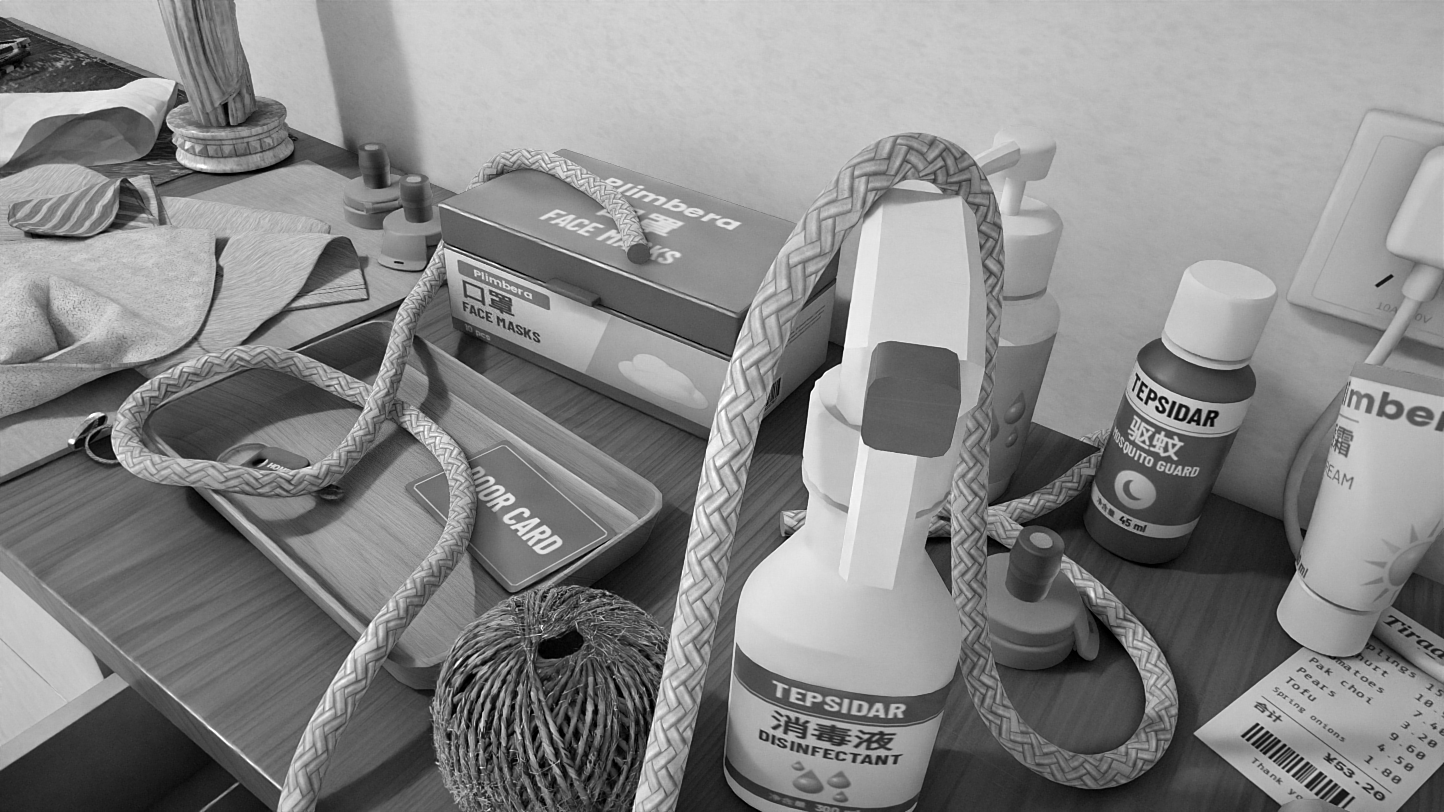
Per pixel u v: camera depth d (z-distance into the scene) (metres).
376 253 0.619
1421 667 0.392
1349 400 0.361
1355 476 0.366
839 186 0.225
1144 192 0.448
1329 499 0.376
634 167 0.617
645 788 0.257
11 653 0.569
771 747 0.306
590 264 0.475
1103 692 0.378
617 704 0.289
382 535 0.420
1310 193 0.411
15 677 0.599
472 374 0.484
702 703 0.364
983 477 0.300
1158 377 0.392
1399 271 0.397
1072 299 0.491
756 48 0.529
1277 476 0.473
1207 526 0.460
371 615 0.385
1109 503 0.430
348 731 0.346
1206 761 0.356
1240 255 0.437
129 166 0.707
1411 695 0.385
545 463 0.461
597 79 0.602
